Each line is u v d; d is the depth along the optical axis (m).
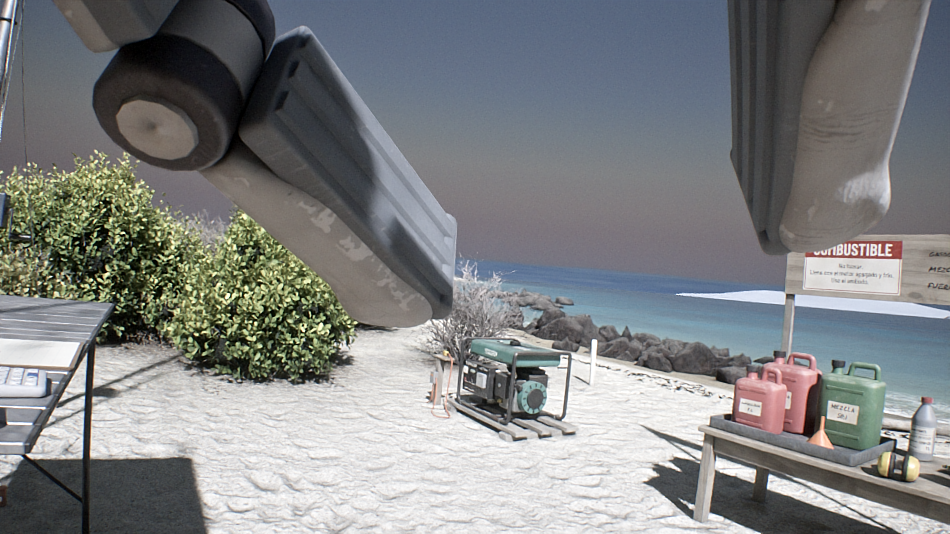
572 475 2.641
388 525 1.921
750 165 0.056
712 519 2.184
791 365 2.234
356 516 1.963
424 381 4.641
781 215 0.053
